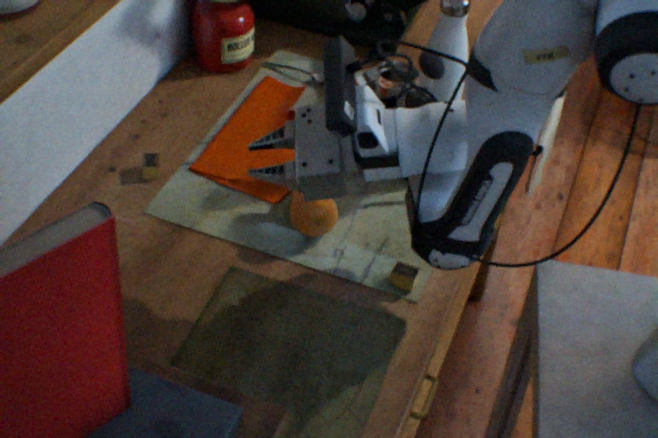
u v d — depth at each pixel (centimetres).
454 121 117.5
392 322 127.9
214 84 166.6
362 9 174.9
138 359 94.4
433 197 122.9
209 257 134.7
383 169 119.8
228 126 156.1
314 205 134.6
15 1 100.7
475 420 216.4
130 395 88.9
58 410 80.3
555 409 131.1
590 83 324.3
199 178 147.2
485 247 122.7
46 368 76.4
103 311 78.0
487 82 105.9
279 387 118.5
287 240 138.2
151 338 123.0
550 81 103.2
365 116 114.7
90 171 146.8
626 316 145.2
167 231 138.1
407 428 191.1
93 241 72.8
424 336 126.5
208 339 123.5
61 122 139.9
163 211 141.0
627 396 133.6
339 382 119.8
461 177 114.6
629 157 294.6
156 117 158.3
